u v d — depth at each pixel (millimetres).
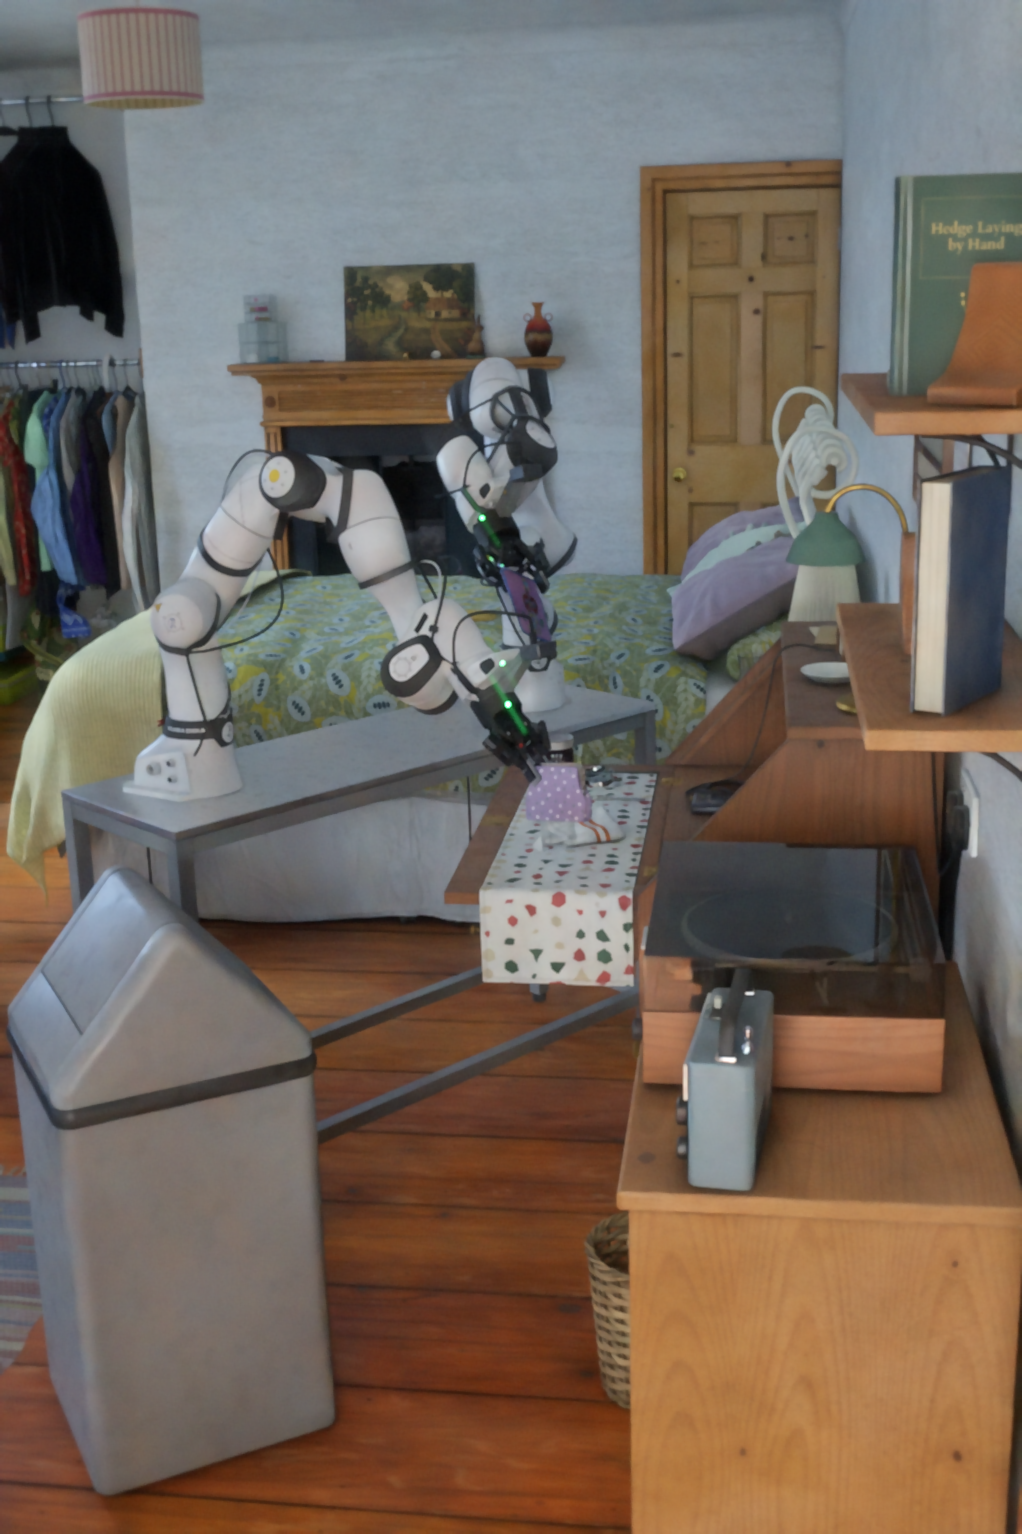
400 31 6448
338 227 6759
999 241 1673
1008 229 1669
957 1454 1804
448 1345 2842
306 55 6597
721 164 6481
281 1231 2508
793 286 6582
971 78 2493
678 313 6667
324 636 4844
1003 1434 1791
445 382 6811
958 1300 1757
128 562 7032
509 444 3135
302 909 4741
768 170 6463
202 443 7063
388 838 4659
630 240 6620
